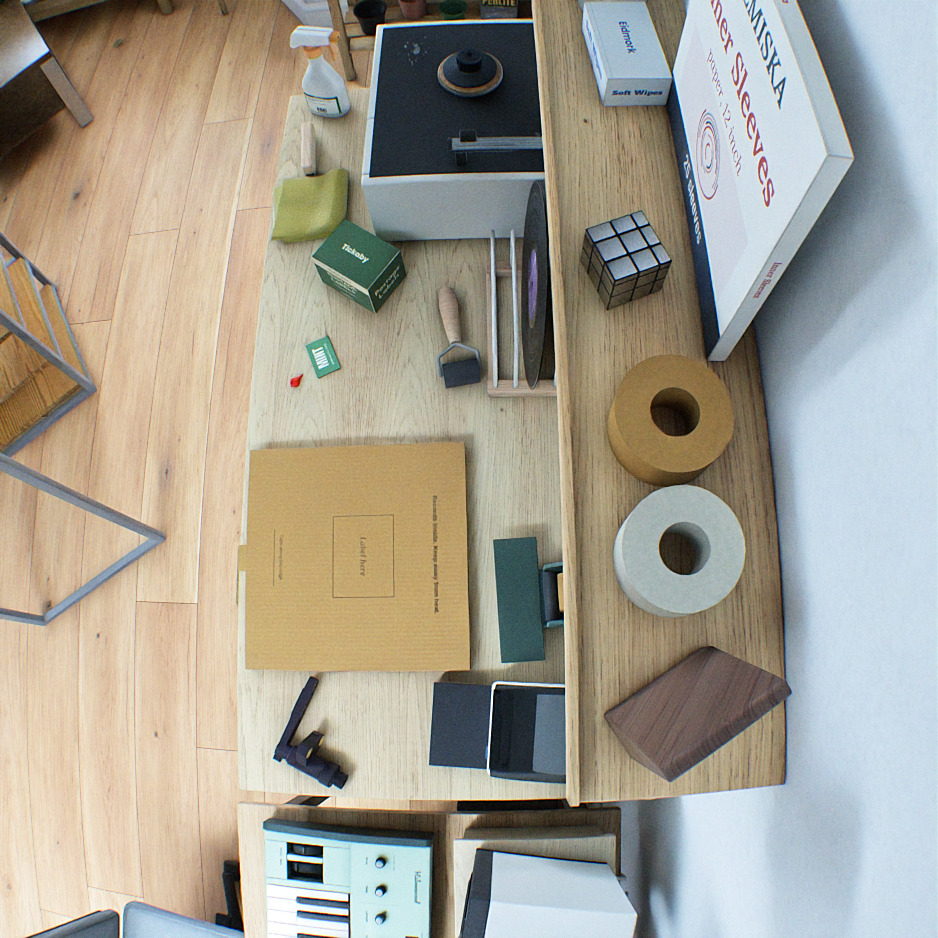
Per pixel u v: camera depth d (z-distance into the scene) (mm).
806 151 402
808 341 557
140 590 2046
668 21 782
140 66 2543
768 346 652
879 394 441
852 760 463
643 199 717
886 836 397
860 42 394
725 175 569
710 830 809
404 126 1116
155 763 1927
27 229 2370
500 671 1100
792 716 587
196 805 1898
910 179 370
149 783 1913
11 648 2010
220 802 1900
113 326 2250
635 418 612
